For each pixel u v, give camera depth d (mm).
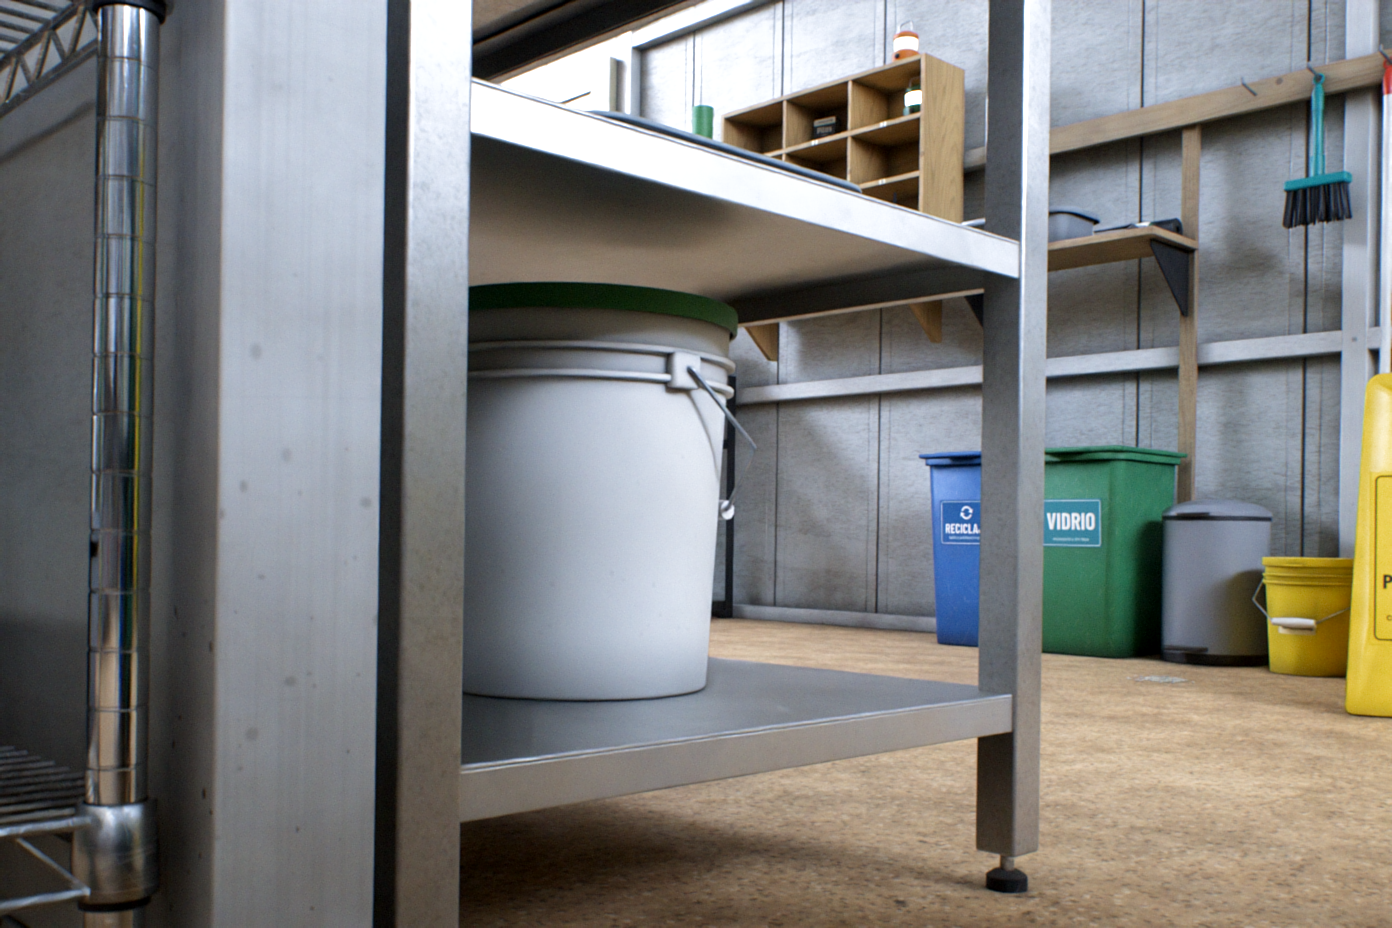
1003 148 1070
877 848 1212
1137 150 3636
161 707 632
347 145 622
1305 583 2855
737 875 1108
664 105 5018
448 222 681
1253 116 3407
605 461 961
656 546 982
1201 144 3506
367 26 629
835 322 4401
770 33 4629
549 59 1567
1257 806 1434
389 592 672
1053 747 1824
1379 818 1380
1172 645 3114
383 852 673
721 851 1191
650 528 979
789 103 4248
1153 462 3323
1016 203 1060
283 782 603
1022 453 1058
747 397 4618
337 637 621
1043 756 1746
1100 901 1044
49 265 751
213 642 583
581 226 1014
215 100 588
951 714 1000
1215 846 1241
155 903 634
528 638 966
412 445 667
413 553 668
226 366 582
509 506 966
